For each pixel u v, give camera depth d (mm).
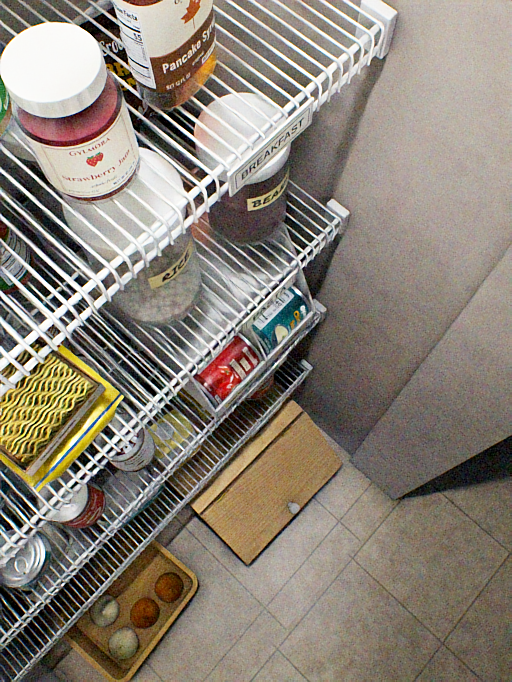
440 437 1144
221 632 1663
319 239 816
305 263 828
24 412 673
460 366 884
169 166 615
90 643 1599
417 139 631
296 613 1677
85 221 471
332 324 1165
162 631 1547
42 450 639
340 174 778
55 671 1637
